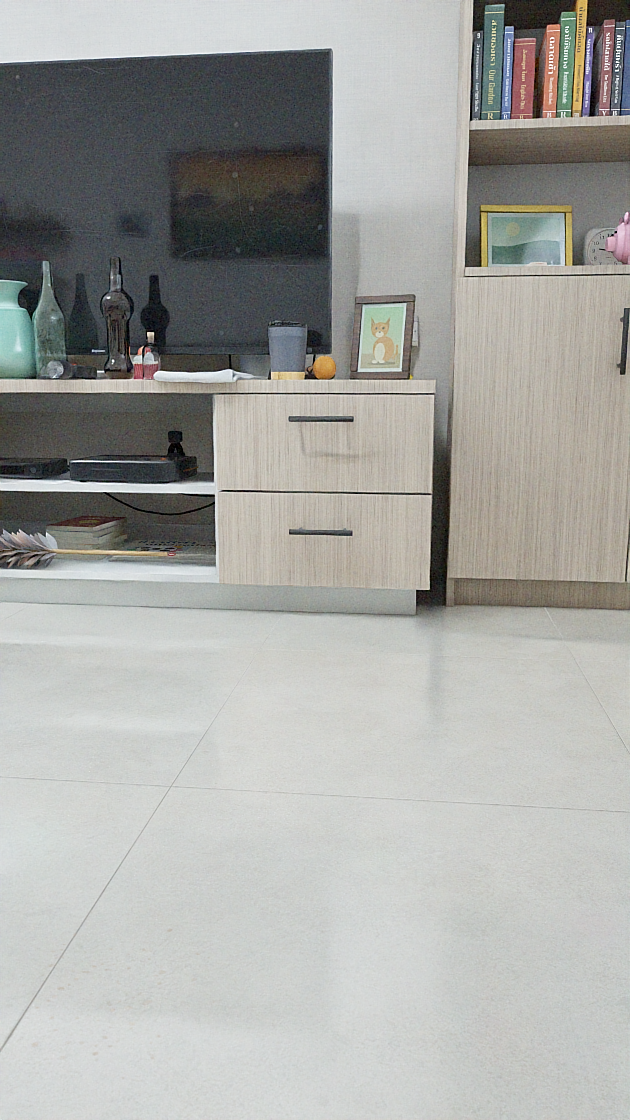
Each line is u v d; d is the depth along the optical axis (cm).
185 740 121.5
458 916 80.5
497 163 206.0
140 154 193.7
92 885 85.4
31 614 191.6
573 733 124.5
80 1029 66.0
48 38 216.6
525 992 70.2
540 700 138.0
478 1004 68.8
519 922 79.6
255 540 187.0
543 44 181.9
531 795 105.0
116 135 193.5
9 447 238.1
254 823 97.9
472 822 98.3
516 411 187.5
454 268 196.7
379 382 177.6
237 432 183.0
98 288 200.5
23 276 202.0
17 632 177.0
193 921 79.6
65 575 195.9
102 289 200.4
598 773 111.2
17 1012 67.8
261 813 100.3
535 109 195.3
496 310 184.1
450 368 207.7
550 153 197.4
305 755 116.6
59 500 239.3
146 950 75.4
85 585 200.0
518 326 184.1
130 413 232.3
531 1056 63.4
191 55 188.5
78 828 96.7
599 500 189.0
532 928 78.7
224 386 181.5
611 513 189.2
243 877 86.9
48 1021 66.8
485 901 82.9
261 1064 62.6
